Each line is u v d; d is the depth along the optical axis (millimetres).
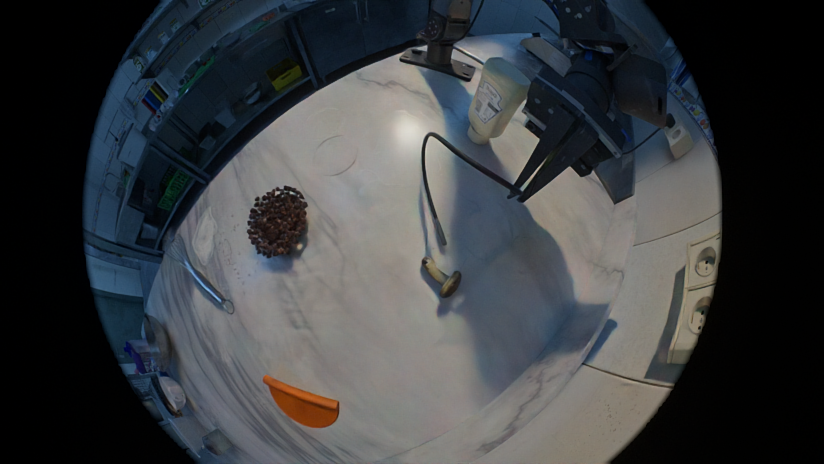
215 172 1305
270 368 193
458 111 326
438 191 278
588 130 90
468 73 353
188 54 471
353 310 230
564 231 260
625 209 224
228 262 241
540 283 237
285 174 287
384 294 237
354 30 1176
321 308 229
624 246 180
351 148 299
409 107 326
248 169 293
